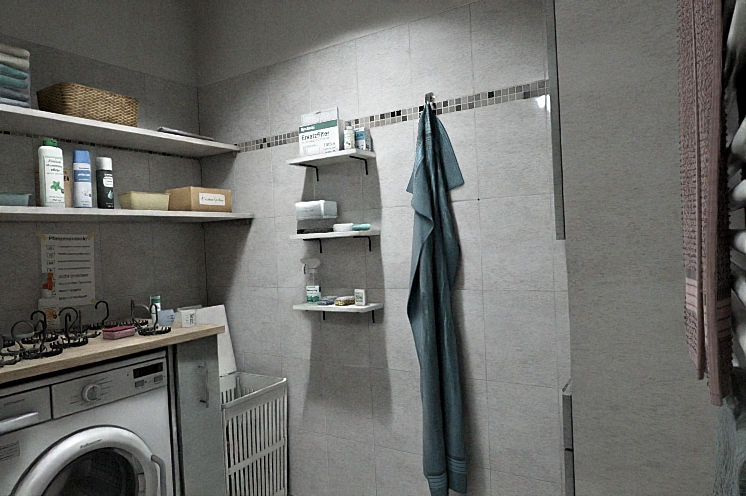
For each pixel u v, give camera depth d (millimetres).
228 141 2511
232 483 2028
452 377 1808
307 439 2296
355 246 2116
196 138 2299
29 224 1924
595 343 1002
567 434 1038
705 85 433
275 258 2365
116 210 1833
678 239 918
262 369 2436
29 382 1368
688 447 920
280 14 2311
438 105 1890
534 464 1739
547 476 1717
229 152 2481
